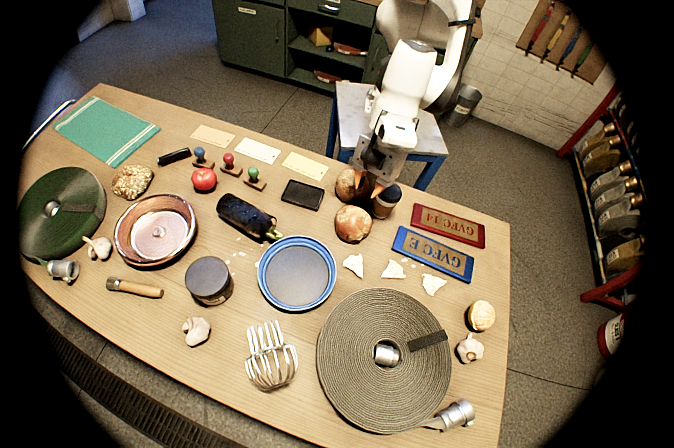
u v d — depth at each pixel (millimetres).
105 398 1035
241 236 689
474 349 555
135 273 601
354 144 919
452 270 694
